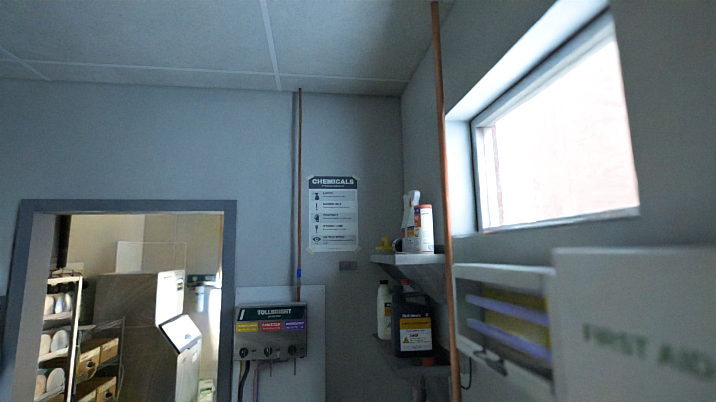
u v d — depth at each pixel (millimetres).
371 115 2024
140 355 3507
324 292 1821
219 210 1812
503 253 961
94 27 1396
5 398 1560
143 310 3573
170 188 1808
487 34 1051
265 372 1723
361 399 1777
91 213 1803
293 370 1742
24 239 1668
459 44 1249
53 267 3107
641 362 426
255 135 1912
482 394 1076
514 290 899
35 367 1703
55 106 1793
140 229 4728
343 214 1911
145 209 1763
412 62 1696
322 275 1846
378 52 1606
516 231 905
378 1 1279
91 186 1757
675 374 386
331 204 1910
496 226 1234
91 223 3670
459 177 1393
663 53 526
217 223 4975
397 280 1788
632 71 577
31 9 1289
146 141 1828
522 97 1130
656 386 407
